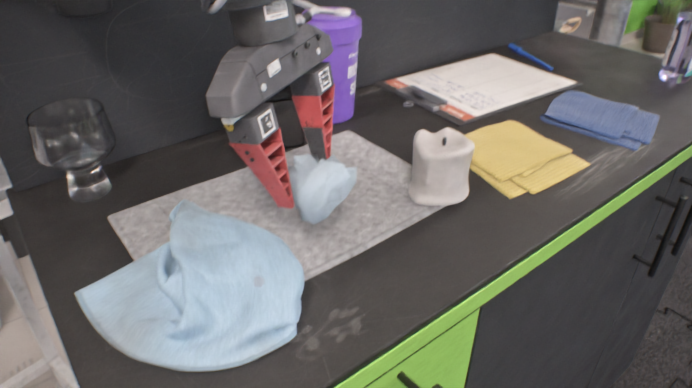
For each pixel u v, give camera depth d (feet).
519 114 2.738
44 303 5.715
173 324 1.427
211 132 2.566
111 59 2.114
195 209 1.801
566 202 2.023
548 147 2.367
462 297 1.592
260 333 1.407
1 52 1.857
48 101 2.031
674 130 2.572
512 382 2.544
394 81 3.127
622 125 2.567
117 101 2.205
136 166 2.284
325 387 1.317
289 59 1.374
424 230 1.873
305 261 1.710
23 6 1.838
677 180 2.868
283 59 1.351
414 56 3.240
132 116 2.275
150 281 1.615
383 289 1.614
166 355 1.391
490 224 1.902
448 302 1.565
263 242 1.662
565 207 1.993
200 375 1.342
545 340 2.584
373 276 1.666
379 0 2.867
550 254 1.889
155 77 2.264
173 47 2.256
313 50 1.473
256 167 1.409
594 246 2.421
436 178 1.913
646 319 4.130
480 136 2.469
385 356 1.430
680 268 6.157
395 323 1.494
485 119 2.685
